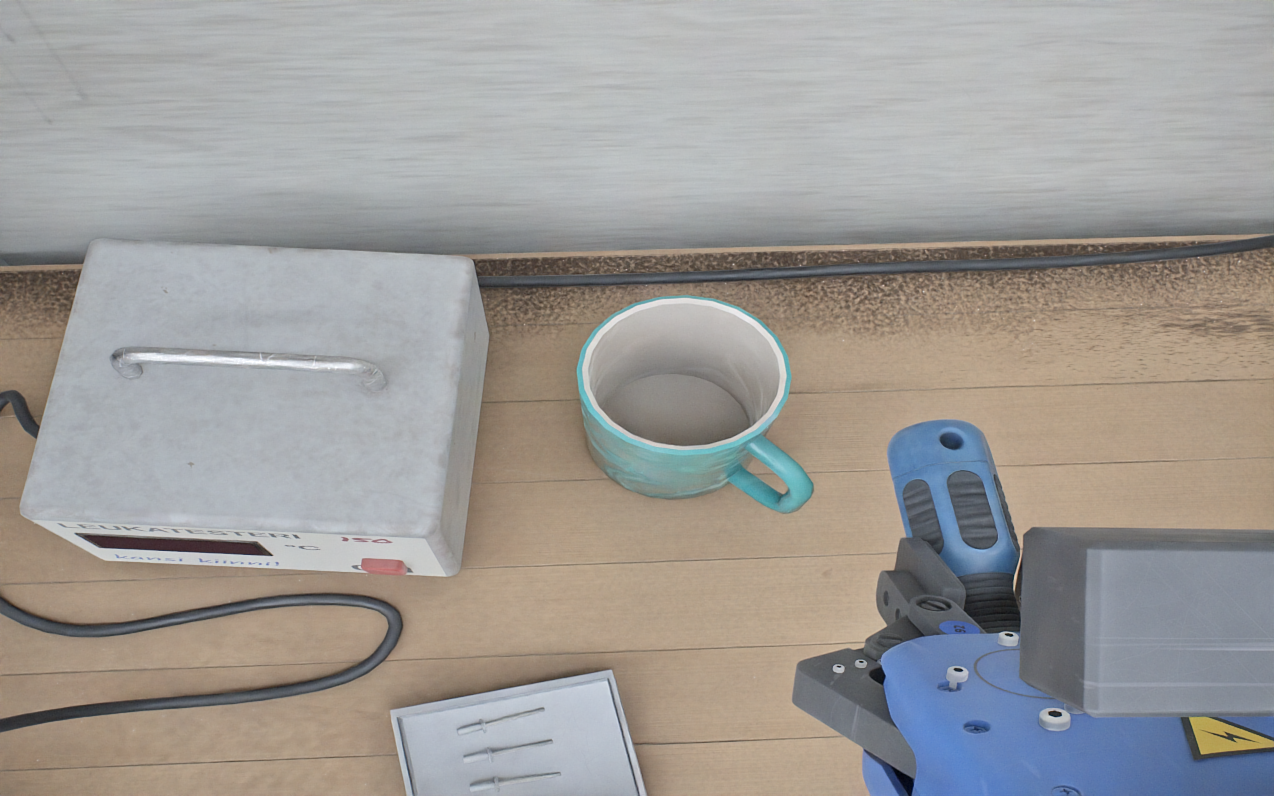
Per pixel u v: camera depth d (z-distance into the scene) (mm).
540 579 622
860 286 687
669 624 616
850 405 662
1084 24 535
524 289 681
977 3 518
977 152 634
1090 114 604
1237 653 202
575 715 594
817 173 648
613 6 509
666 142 613
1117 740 290
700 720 599
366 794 582
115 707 569
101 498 525
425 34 522
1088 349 678
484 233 697
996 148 631
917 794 305
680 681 605
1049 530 218
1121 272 695
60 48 521
